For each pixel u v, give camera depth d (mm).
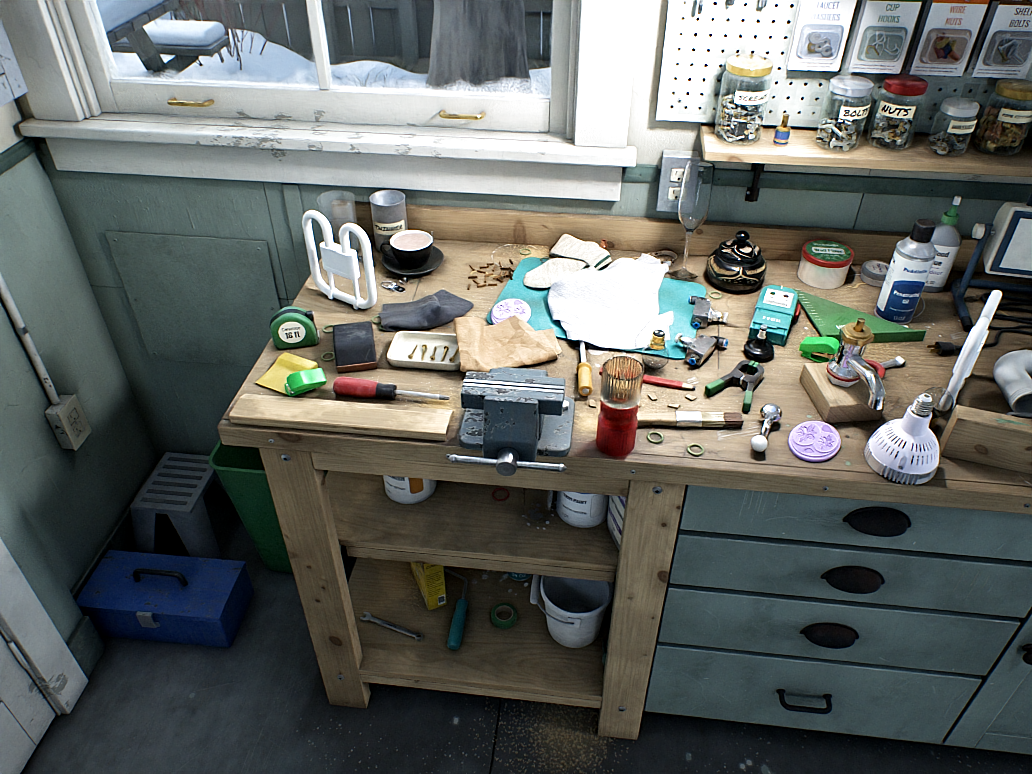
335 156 1620
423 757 1750
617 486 1290
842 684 1556
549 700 1724
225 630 1921
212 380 2071
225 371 2046
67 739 1779
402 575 1933
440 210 1664
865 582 1333
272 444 1252
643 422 1236
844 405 1231
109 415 2040
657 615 1489
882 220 1585
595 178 1583
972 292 1549
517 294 1531
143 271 1871
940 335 1436
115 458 2080
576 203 1640
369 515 1605
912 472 1135
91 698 1856
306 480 1370
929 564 1317
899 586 1359
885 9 1301
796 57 1366
